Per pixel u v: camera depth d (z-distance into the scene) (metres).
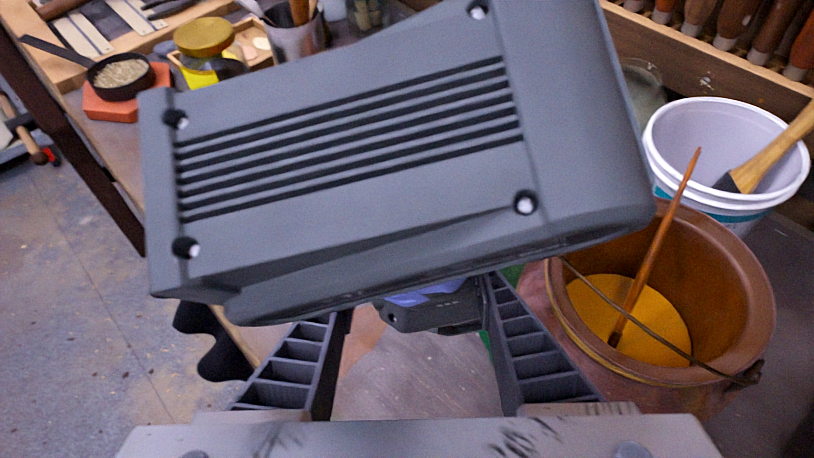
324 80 0.098
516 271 0.602
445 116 0.094
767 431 0.490
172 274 0.094
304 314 0.125
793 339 0.544
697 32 0.584
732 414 0.500
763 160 0.517
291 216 0.093
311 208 0.093
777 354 0.535
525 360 0.145
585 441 0.096
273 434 0.101
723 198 0.465
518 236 0.087
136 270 1.734
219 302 0.113
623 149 0.086
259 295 0.107
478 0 0.097
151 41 0.914
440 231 0.092
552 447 0.095
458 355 0.549
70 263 1.764
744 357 0.353
